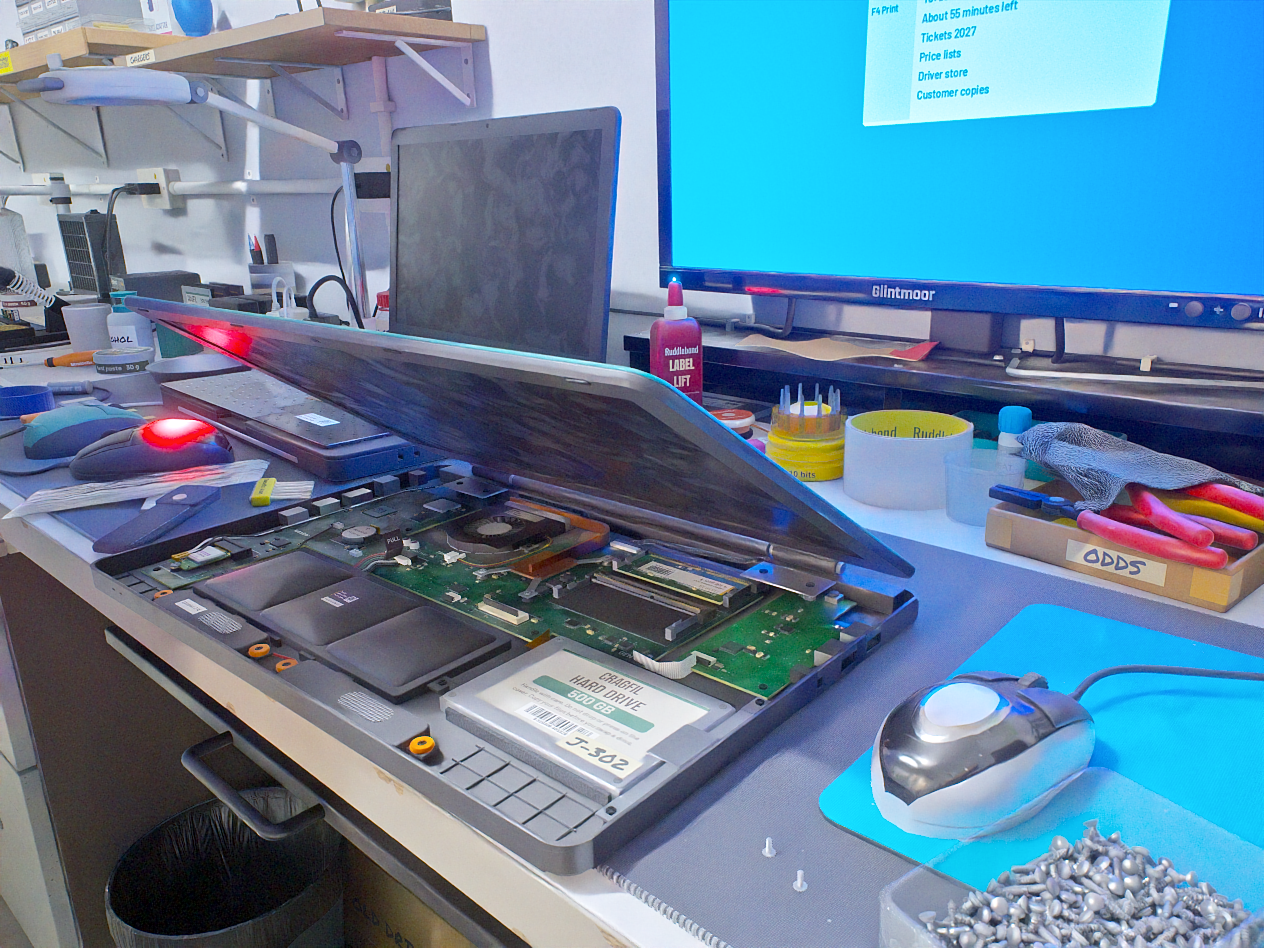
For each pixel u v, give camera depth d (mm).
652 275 1016
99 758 1050
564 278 871
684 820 330
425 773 337
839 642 423
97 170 2000
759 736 368
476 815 321
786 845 316
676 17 797
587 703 384
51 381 1131
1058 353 681
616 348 1079
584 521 584
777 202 771
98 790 1056
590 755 349
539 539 571
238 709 462
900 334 834
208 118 1615
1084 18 592
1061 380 665
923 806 312
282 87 1433
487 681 404
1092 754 356
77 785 1039
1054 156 621
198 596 494
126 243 1990
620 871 307
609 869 307
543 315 899
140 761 1083
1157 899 268
